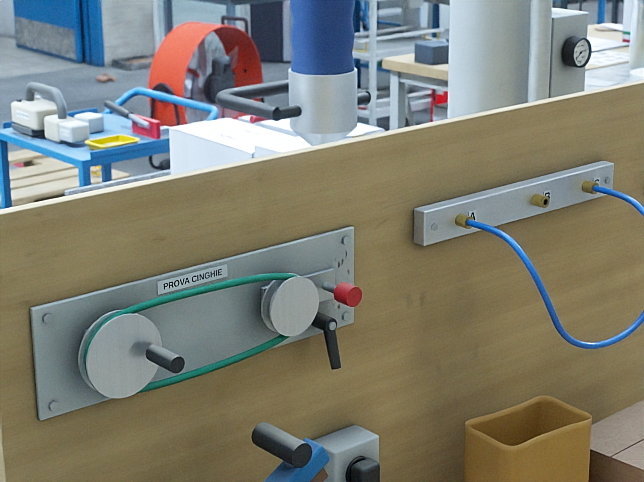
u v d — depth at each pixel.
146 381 1.404
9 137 4.317
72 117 4.211
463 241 1.735
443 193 1.691
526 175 1.786
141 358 1.393
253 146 3.539
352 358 1.652
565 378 1.940
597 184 1.827
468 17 2.185
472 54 2.196
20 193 6.221
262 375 1.564
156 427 1.481
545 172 1.809
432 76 5.240
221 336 1.503
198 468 1.533
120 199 1.385
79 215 1.358
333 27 2.518
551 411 1.796
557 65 2.262
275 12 10.137
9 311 1.331
